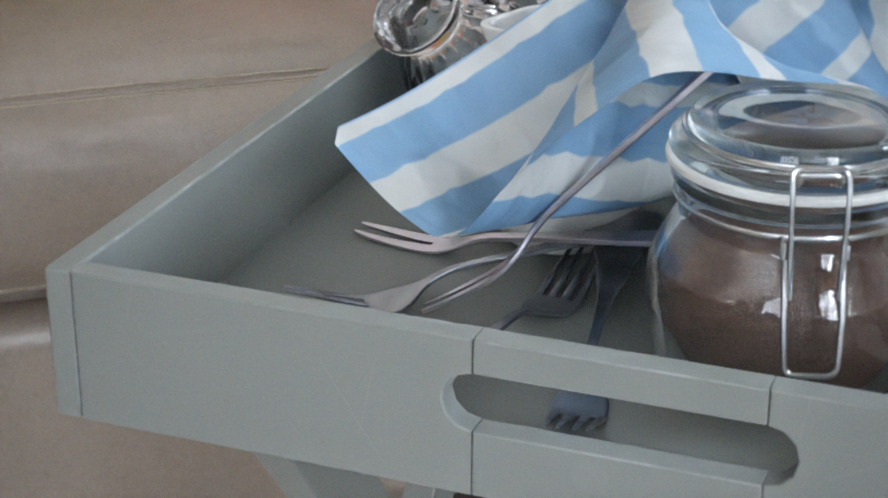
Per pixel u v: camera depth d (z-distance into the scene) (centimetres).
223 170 78.2
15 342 124.8
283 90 121.5
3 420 126.6
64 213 118.3
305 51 122.8
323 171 88.1
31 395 126.5
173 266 75.3
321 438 66.5
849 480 59.7
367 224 83.9
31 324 125.2
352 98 90.1
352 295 77.4
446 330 63.4
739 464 65.4
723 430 67.6
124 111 118.3
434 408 64.3
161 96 119.5
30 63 118.4
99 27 122.2
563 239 78.2
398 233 83.3
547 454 63.4
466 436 64.3
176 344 67.2
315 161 87.1
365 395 65.1
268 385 66.5
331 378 65.4
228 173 78.7
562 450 63.1
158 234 73.7
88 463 129.8
